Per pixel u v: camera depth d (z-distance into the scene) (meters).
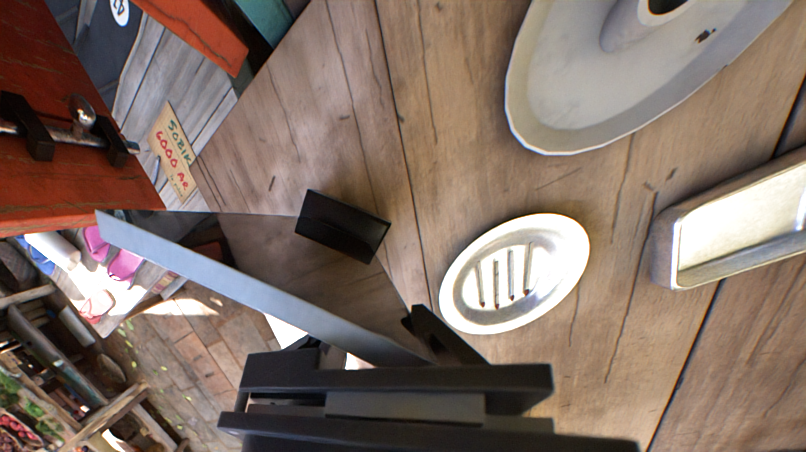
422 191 0.196
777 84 0.116
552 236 0.177
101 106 0.231
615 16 0.116
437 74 0.156
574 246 0.175
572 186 0.163
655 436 0.240
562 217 0.168
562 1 0.124
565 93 0.141
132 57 0.405
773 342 0.169
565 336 0.218
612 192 0.158
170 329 1.629
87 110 0.180
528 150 0.161
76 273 0.833
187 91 0.411
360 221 0.192
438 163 0.183
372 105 0.177
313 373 0.078
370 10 0.150
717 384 0.196
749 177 0.127
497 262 0.202
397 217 0.214
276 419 0.079
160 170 0.513
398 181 0.198
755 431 0.204
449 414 0.058
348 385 0.071
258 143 0.218
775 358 0.174
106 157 0.227
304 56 0.174
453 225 0.202
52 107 0.195
